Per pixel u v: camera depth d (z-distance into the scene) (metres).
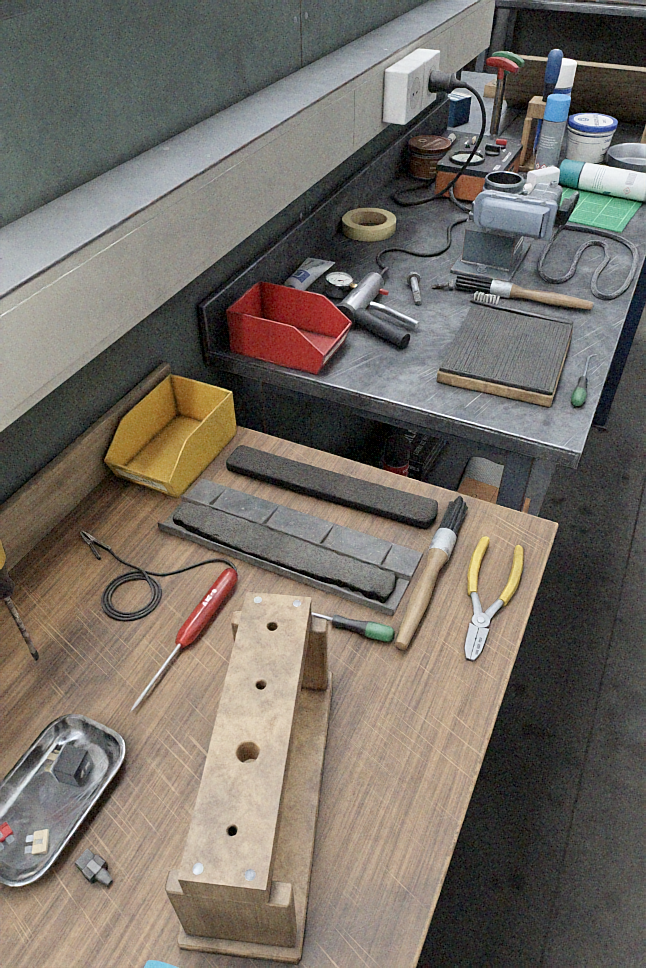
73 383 0.893
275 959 0.561
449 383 1.064
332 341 1.151
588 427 0.993
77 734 0.705
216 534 0.881
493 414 1.016
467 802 0.658
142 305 0.812
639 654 1.769
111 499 0.951
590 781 1.538
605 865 1.415
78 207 0.762
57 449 0.902
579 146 1.693
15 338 0.656
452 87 1.312
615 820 1.478
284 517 0.921
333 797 0.662
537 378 1.033
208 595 0.808
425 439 2.002
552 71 1.571
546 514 2.122
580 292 1.272
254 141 0.928
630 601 1.887
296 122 1.011
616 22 3.718
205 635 0.793
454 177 1.539
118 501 0.948
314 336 1.162
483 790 1.525
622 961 1.297
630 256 1.373
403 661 0.768
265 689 0.583
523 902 1.368
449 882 1.394
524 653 1.772
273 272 1.256
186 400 1.051
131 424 0.978
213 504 0.939
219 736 0.553
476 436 1.014
